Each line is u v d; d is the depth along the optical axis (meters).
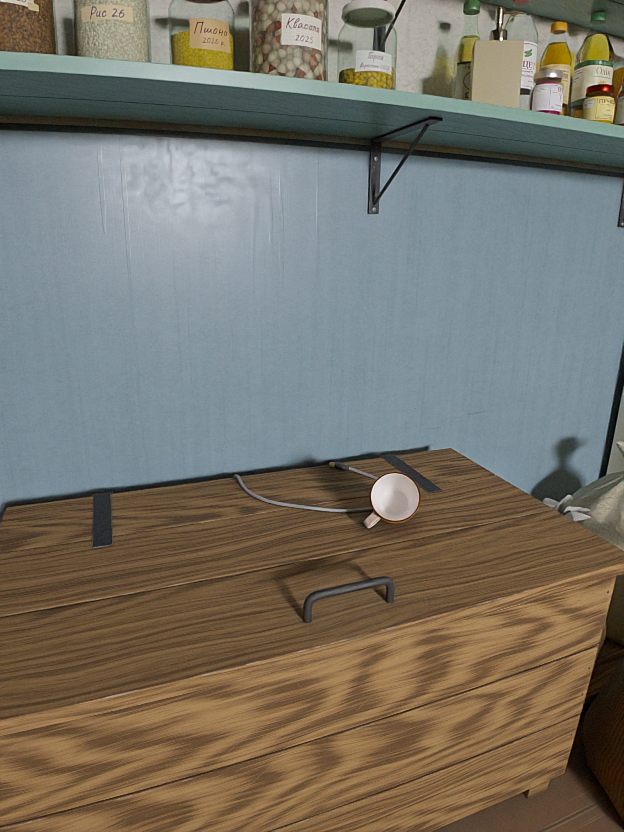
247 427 1.182
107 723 0.591
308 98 0.786
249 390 1.158
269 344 1.143
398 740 0.776
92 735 0.589
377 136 1.057
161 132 0.951
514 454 1.487
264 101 0.804
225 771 0.675
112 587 0.743
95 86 0.716
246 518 0.941
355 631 0.665
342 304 1.174
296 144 1.039
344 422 1.264
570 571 0.789
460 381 1.347
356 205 1.119
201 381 1.115
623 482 1.287
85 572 0.776
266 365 1.155
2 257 0.922
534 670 0.843
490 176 1.208
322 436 1.255
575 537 0.884
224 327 1.099
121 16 0.726
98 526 0.900
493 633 0.777
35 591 0.729
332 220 1.111
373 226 1.146
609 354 1.506
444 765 0.837
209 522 0.925
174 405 1.110
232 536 0.882
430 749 0.811
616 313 1.469
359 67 0.872
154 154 0.958
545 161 1.246
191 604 0.711
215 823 0.698
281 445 1.224
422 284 1.229
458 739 0.828
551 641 0.836
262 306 1.113
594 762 0.994
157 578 0.766
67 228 0.945
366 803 0.798
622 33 1.193
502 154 1.202
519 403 1.438
